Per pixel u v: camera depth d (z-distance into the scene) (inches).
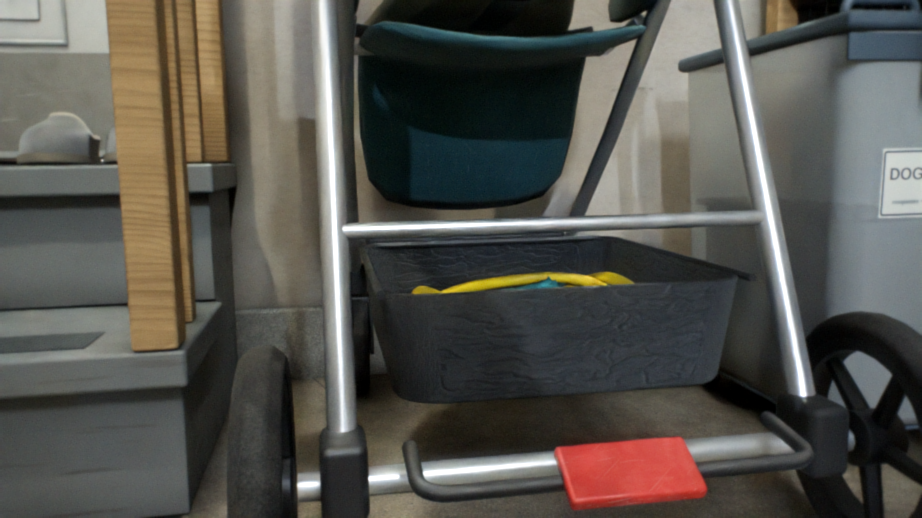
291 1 48.06
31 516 29.86
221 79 45.68
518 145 43.18
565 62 40.33
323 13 26.96
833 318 27.52
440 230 25.70
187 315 34.02
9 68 48.99
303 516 30.71
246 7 47.64
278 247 49.76
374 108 40.94
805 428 25.21
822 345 28.02
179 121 33.02
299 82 48.74
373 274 27.95
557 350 25.87
